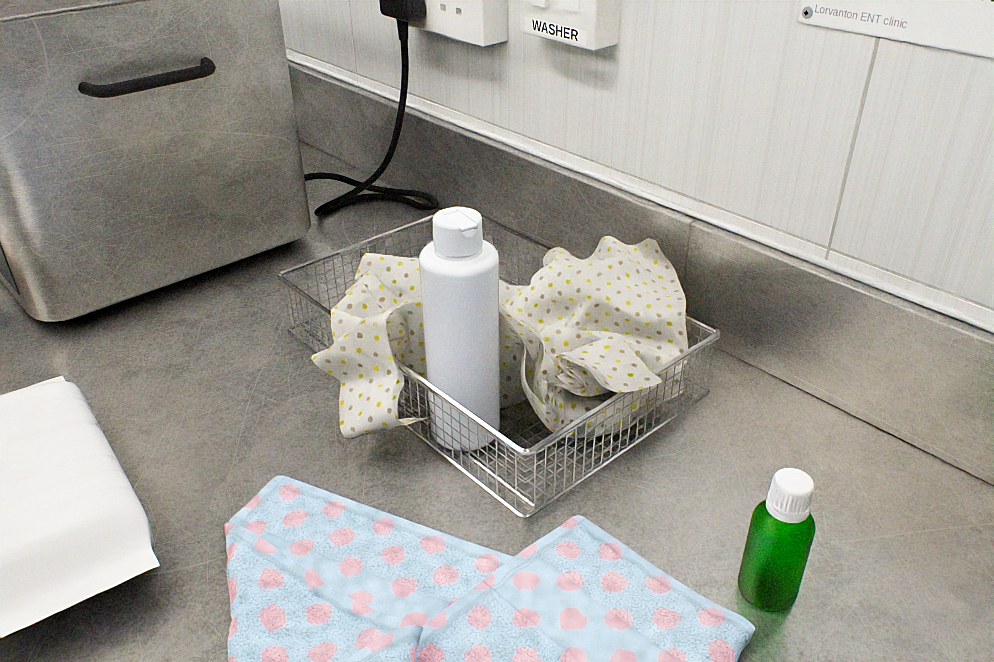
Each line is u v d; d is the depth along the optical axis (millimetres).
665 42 628
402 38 797
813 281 593
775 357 644
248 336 709
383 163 856
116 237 704
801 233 602
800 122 570
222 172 745
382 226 885
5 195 639
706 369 662
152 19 652
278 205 798
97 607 474
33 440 513
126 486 493
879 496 542
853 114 540
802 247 606
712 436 594
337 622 455
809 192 585
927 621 461
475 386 542
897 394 576
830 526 520
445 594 475
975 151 493
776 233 618
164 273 747
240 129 740
